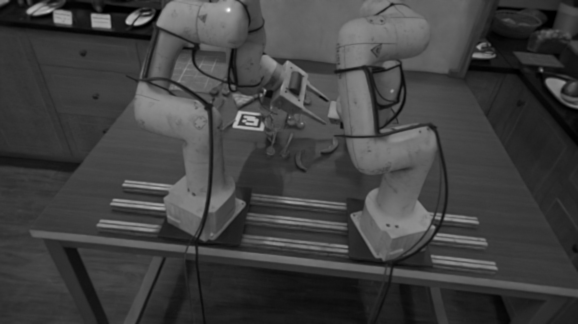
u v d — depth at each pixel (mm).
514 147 1721
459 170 1116
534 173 1561
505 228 951
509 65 1717
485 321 1731
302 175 1053
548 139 1496
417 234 794
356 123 661
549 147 1486
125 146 1100
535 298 875
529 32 1958
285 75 1024
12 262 1807
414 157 695
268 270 1858
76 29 1730
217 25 736
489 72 1746
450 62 1585
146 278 1538
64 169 2315
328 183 1035
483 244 880
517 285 836
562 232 1373
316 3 1486
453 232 929
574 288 830
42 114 2071
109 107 2011
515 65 1721
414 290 1828
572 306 1296
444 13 1472
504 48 1870
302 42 1588
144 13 1839
